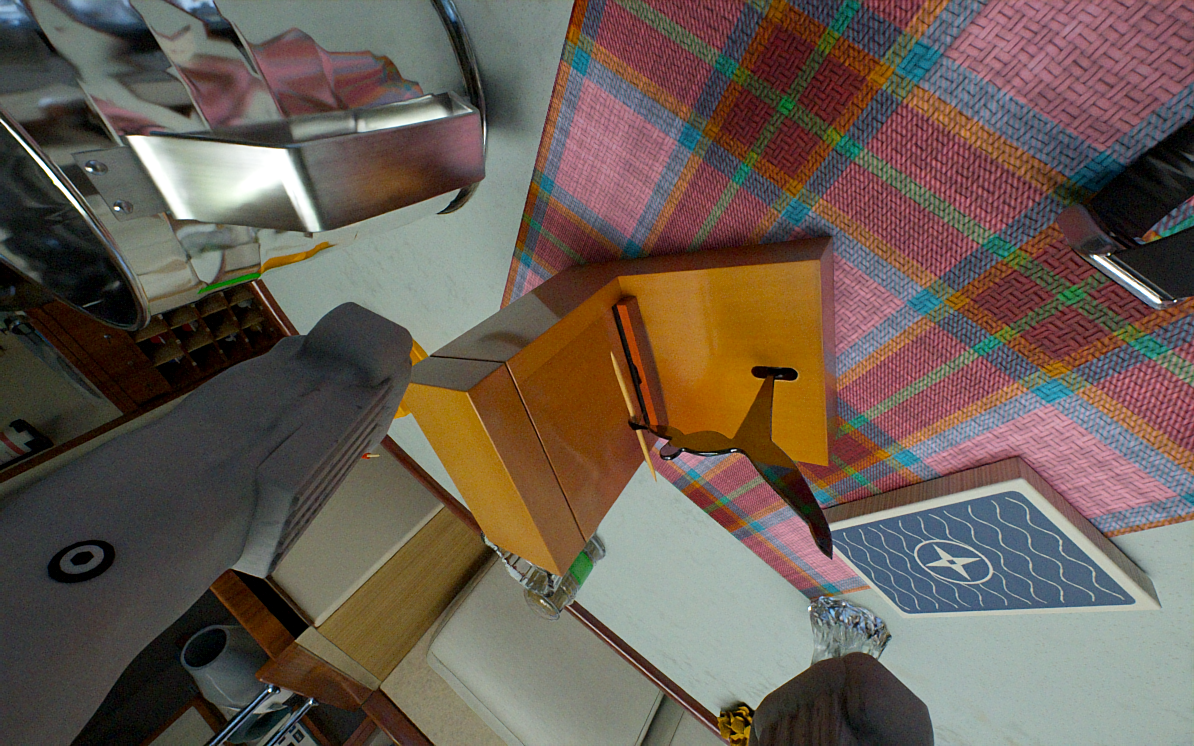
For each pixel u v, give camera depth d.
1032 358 0.133
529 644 0.862
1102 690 0.184
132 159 0.111
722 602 0.320
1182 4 0.087
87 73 0.103
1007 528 0.155
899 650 0.241
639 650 0.476
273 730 0.886
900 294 0.144
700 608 0.344
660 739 0.827
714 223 0.166
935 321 0.143
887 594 0.205
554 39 0.163
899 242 0.136
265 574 0.063
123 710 1.970
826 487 0.206
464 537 0.828
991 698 0.222
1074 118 0.103
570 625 0.894
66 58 0.100
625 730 0.804
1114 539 0.149
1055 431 0.141
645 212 0.180
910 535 0.179
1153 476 0.133
